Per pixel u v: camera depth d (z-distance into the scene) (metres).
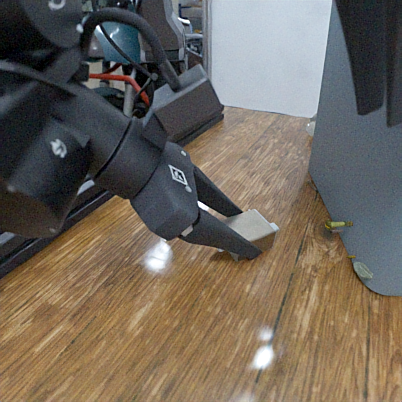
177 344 0.198
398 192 0.176
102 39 0.973
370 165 0.214
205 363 0.186
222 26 0.627
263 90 0.663
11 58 0.127
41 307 0.227
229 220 0.277
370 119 0.211
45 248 0.289
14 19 0.093
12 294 0.238
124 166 0.165
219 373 0.180
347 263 0.257
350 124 0.250
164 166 0.182
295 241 0.286
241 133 0.561
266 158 0.457
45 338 0.203
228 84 0.709
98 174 0.174
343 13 0.115
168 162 0.191
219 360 0.187
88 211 0.334
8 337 0.203
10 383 0.174
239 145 0.508
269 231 0.261
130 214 0.336
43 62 0.120
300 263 0.260
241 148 0.496
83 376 0.179
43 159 0.114
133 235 0.303
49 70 0.121
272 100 0.667
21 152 0.106
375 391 0.164
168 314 0.219
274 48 0.592
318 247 0.277
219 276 0.251
